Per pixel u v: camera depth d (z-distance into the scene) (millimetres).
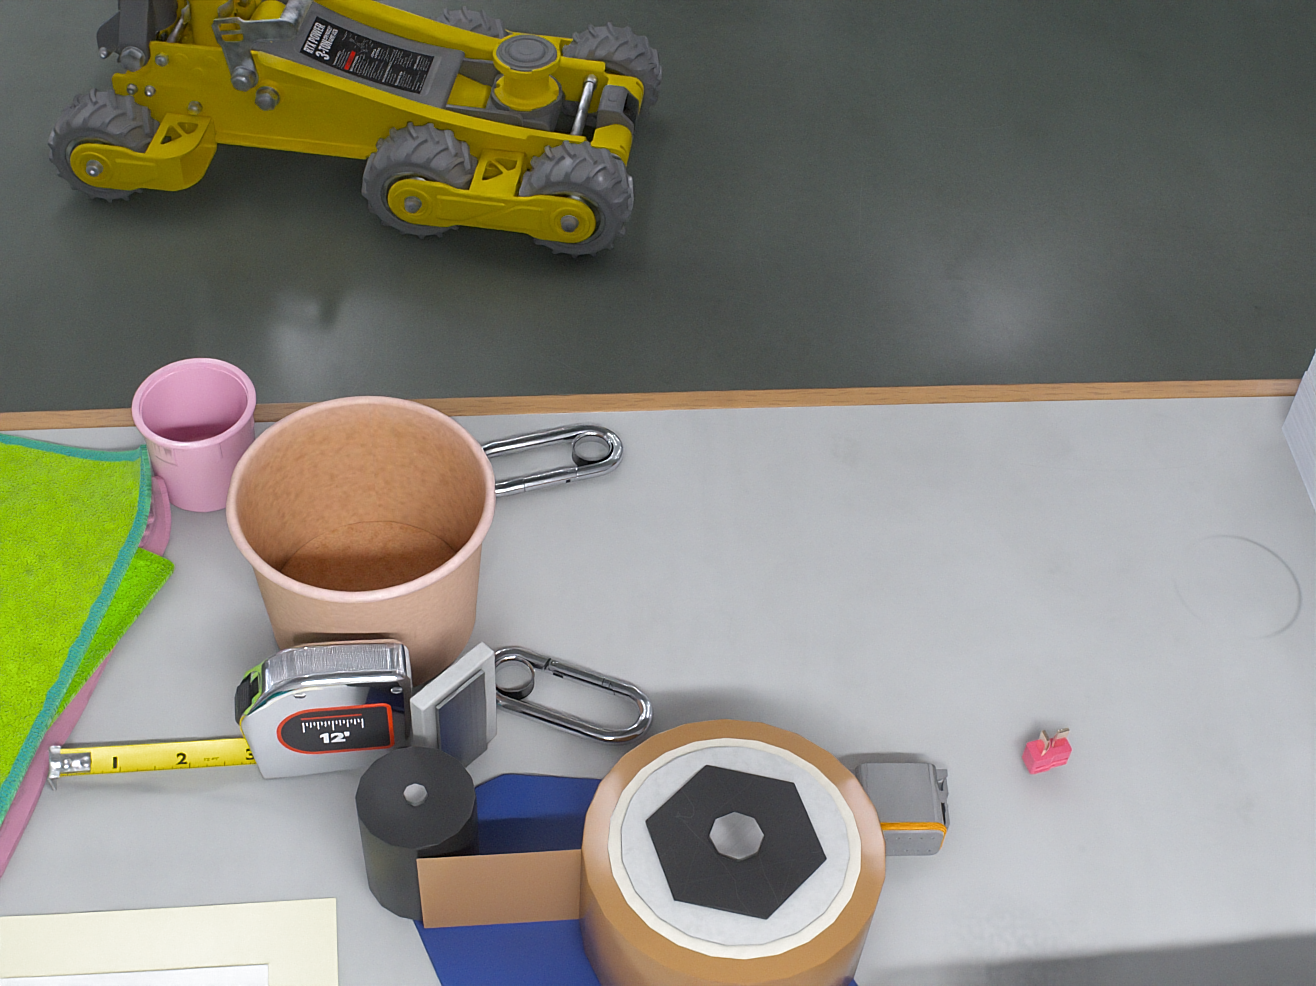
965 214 2209
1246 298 2140
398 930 624
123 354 1982
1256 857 660
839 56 2410
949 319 2085
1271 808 674
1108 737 692
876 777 654
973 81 2391
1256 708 704
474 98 2158
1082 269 2156
